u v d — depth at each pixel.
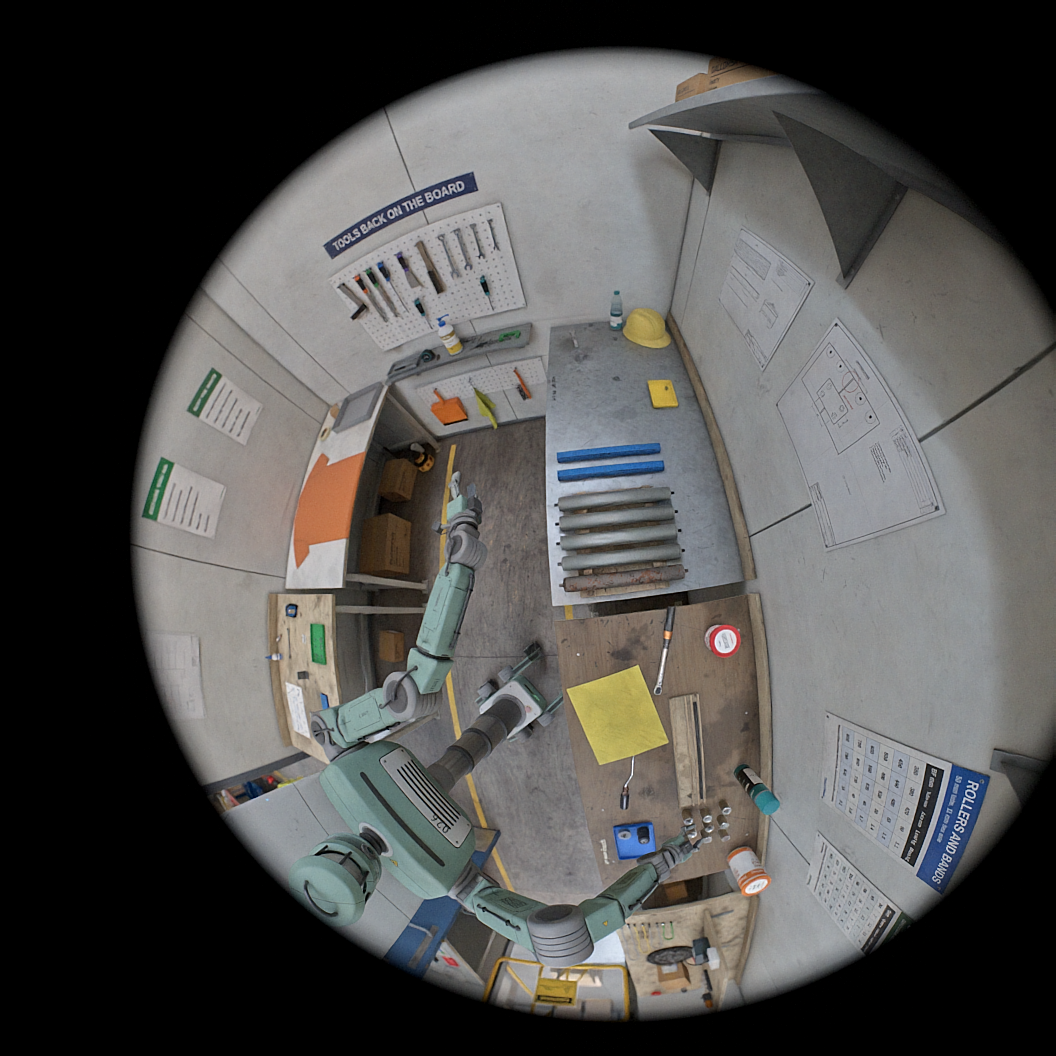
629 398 1.057
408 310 0.834
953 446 0.182
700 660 0.799
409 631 1.565
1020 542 0.098
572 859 1.118
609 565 0.828
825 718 0.449
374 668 1.455
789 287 0.390
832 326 0.331
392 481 1.657
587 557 0.820
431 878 0.184
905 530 0.289
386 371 1.148
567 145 0.324
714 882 0.913
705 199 0.491
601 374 1.094
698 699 0.747
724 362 0.803
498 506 1.825
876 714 0.309
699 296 0.828
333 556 0.904
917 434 0.239
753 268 0.470
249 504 0.616
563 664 0.789
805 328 0.404
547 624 1.628
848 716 0.381
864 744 0.313
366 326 0.797
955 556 0.197
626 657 0.800
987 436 0.127
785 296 0.415
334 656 0.734
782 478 0.631
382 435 1.688
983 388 0.114
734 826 0.610
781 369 0.531
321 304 0.545
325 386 1.006
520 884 0.983
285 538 0.874
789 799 0.505
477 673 1.521
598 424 1.017
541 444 1.962
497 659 1.554
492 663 1.545
